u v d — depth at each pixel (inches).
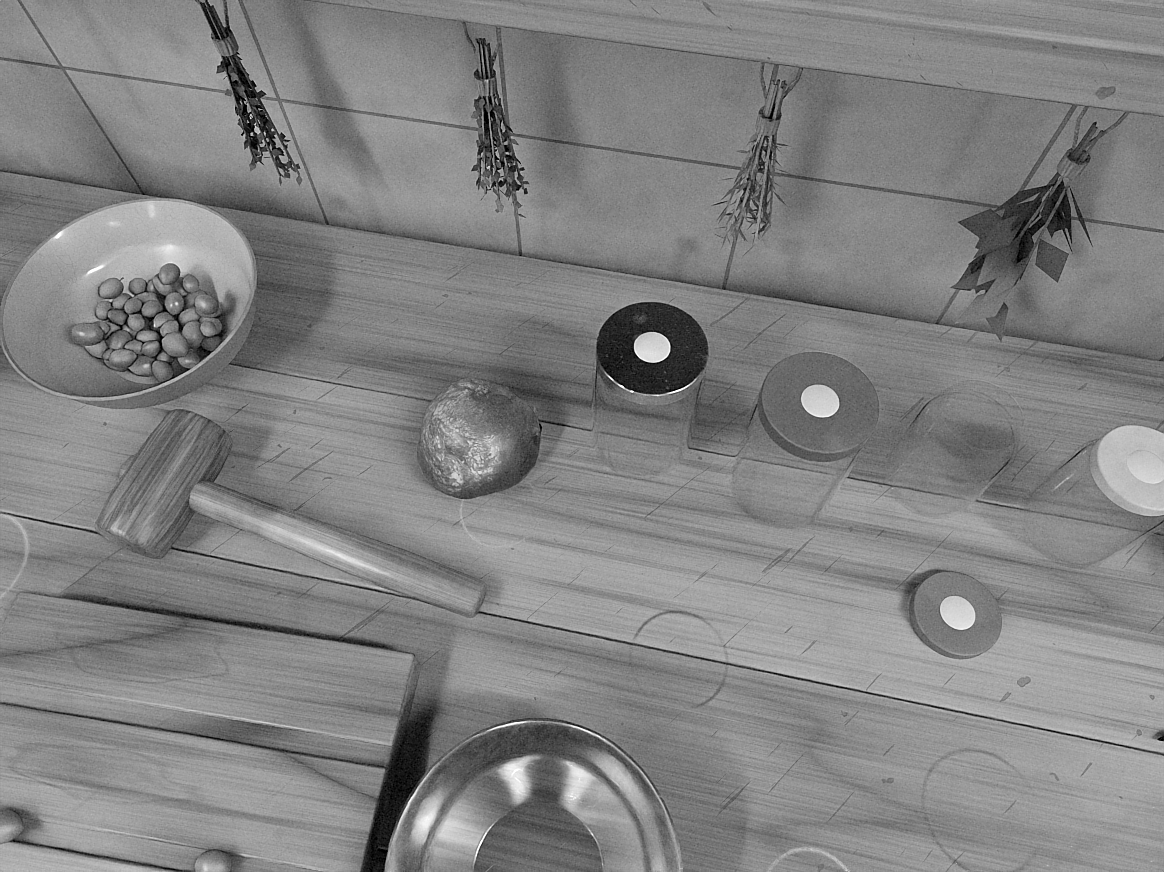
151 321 29.69
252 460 28.03
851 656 24.92
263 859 21.27
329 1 13.77
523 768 22.71
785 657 24.92
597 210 29.64
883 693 24.44
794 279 30.65
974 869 22.29
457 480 26.12
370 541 25.47
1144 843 22.57
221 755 22.41
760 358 29.83
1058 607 25.58
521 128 27.06
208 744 22.54
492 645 25.12
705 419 28.68
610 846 22.17
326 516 27.08
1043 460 27.90
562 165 28.10
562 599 25.77
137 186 33.95
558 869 22.13
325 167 30.62
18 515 27.26
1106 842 22.58
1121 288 27.72
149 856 21.47
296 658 23.60
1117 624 25.33
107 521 24.63
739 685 24.54
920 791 23.19
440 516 27.06
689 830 22.76
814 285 30.70
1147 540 26.58
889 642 25.11
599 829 22.41
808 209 27.54
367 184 30.96
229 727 22.93
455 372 29.61
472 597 24.77
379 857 22.49
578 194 29.14
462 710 24.25
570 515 27.06
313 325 30.58
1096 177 24.18
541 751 22.60
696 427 28.54
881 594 25.80
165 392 26.69
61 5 26.57
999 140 23.78
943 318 30.81
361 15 24.57
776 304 30.92
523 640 25.19
